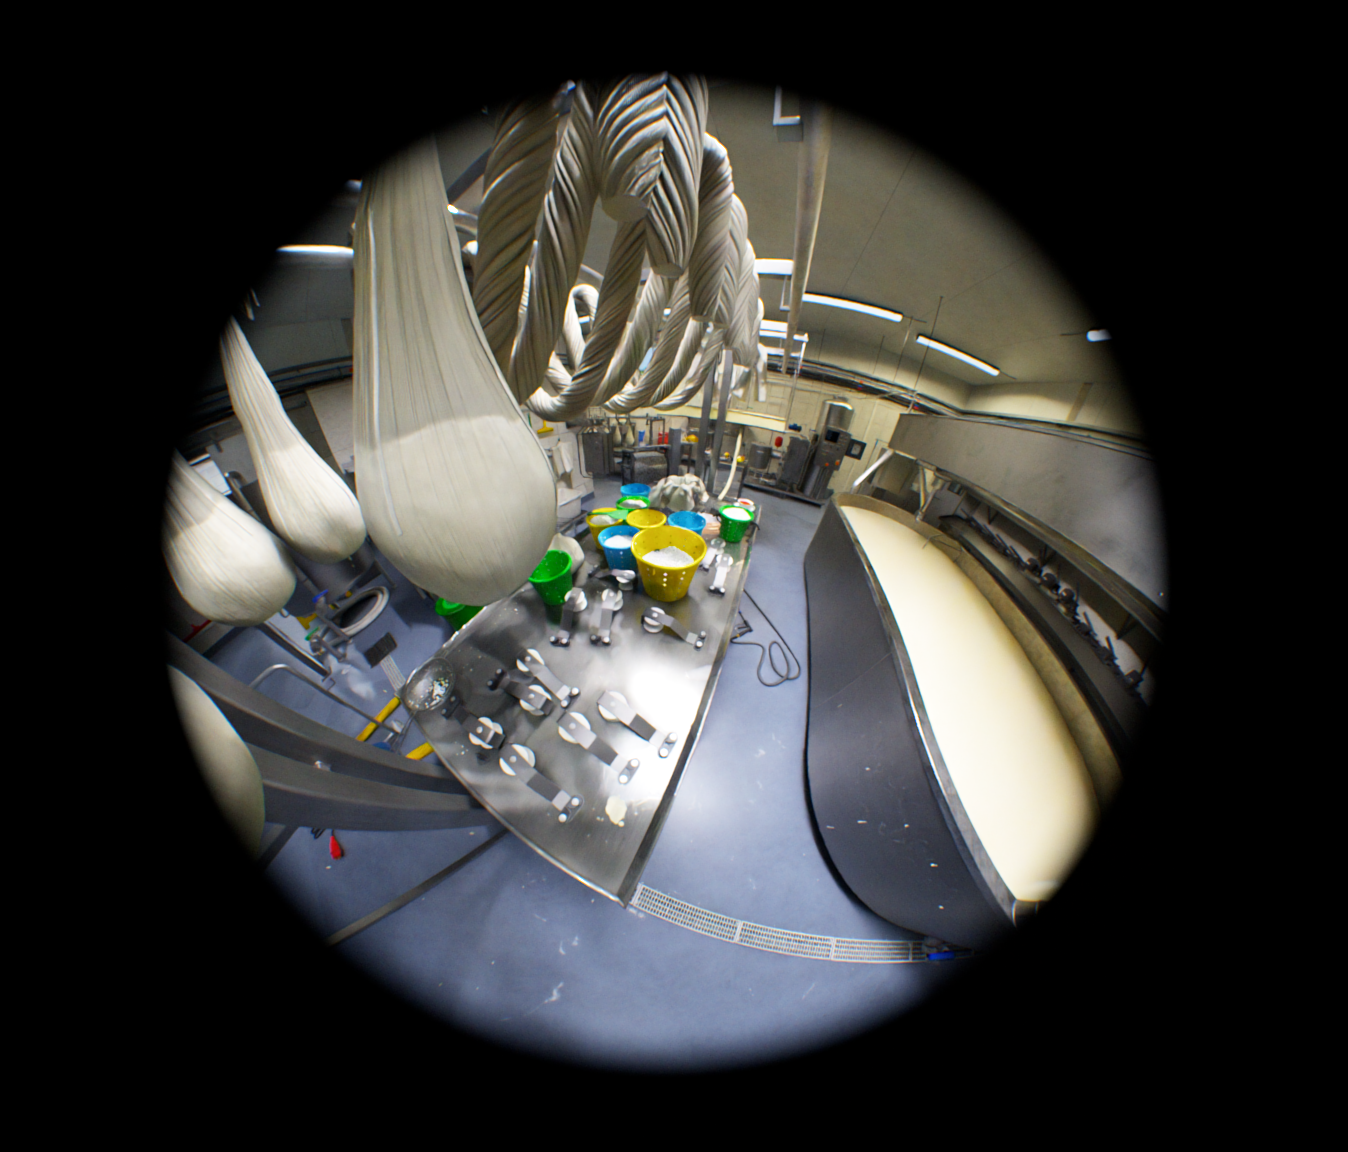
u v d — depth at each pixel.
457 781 0.395
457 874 0.496
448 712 0.491
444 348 0.075
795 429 3.825
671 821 0.854
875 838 0.438
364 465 0.076
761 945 0.397
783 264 0.426
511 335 0.208
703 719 0.558
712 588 0.942
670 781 0.455
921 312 1.274
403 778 0.263
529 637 0.742
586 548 1.154
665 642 0.769
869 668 0.813
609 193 0.072
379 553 2.308
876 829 0.449
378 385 0.062
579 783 0.438
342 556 0.222
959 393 2.340
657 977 0.307
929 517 2.873
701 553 0.853
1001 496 0.618
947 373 2.276
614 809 0.402
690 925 0.492
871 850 0.433
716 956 0.373
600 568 1.041
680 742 0.532
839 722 0.860
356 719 0.866
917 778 0.396
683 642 0.772
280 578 0.134
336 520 0.194
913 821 0.348
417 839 0.546
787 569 2.482
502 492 0.126
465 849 0.595
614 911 0.521
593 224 1.033
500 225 0.095
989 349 1.107
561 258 0.169
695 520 1.176
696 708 0.604
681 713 0.592
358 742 0.213
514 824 0.342
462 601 0.148
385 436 0.073
